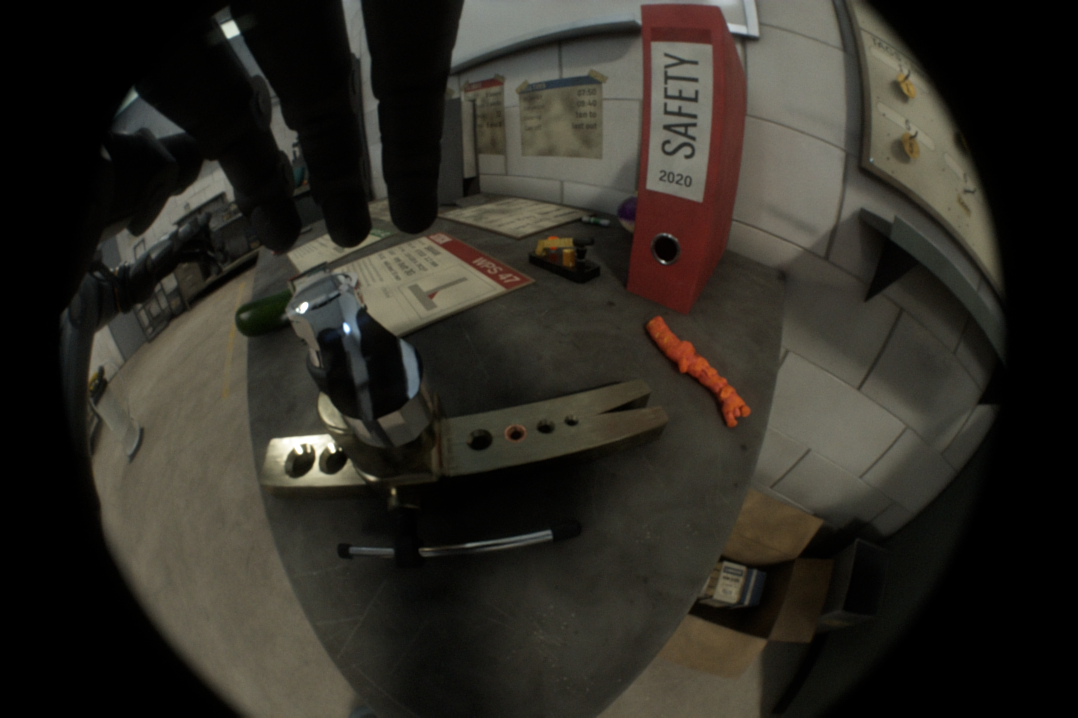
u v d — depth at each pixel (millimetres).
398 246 480
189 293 2184
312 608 84
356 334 69
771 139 310
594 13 343
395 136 54
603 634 91
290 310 78
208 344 1578
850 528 387
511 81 585
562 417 166
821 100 194
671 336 236
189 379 1218
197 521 514
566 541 133
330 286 86
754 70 251
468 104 586
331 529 127
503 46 473
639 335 266
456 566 121
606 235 485
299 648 332
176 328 1920
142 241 1277
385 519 138
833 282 338
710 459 162
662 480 156
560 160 639
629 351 249
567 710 57
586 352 250
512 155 726
